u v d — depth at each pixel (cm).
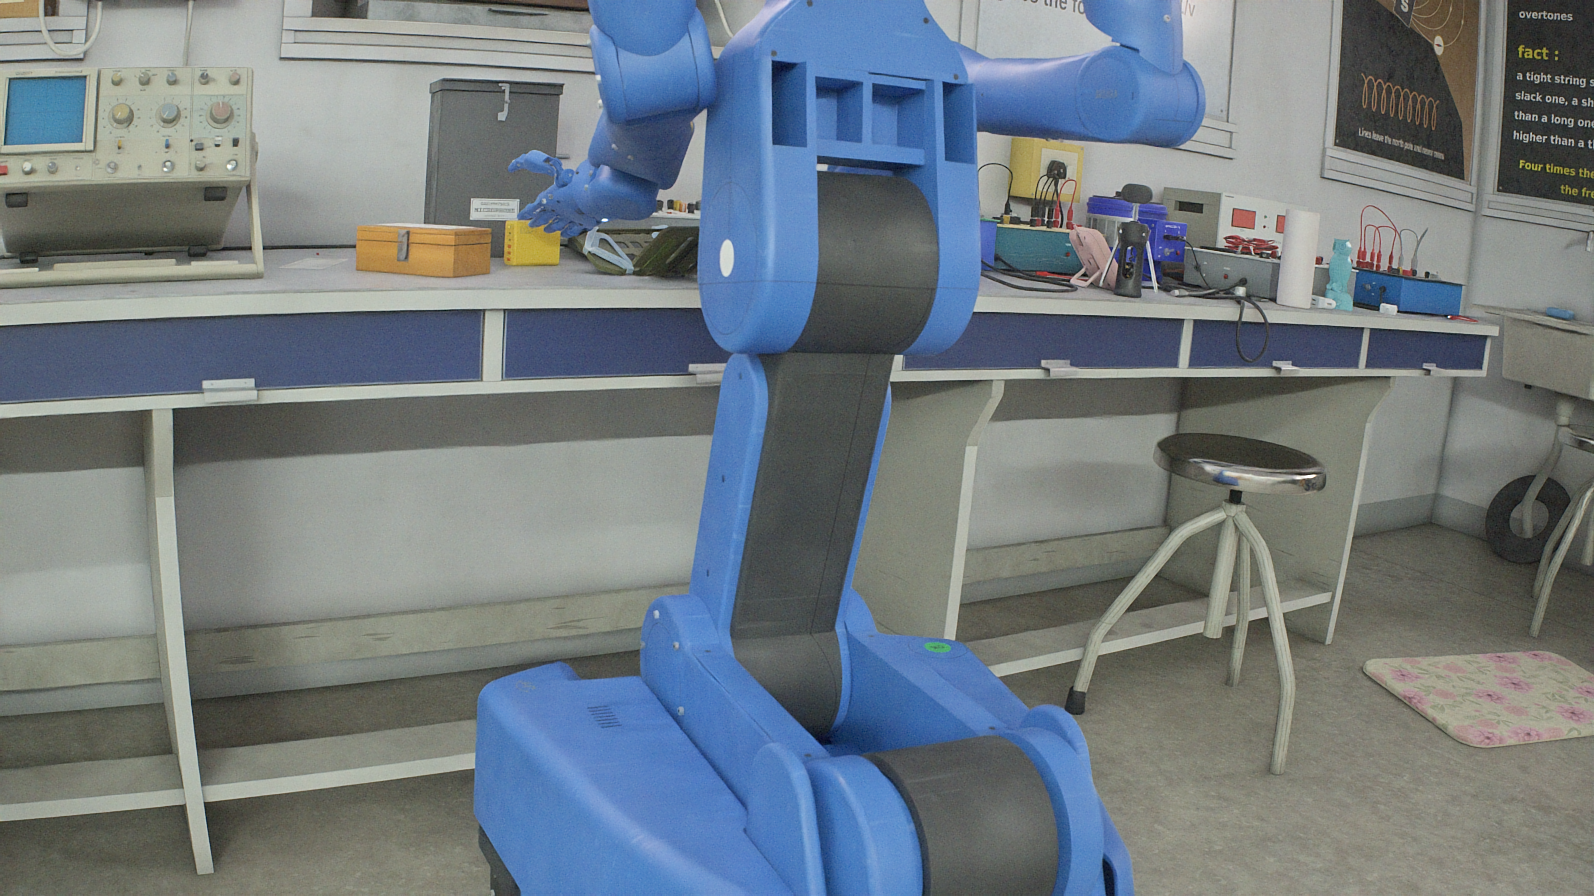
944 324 102.9
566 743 105.8
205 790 137.8
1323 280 231.5
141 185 126.6
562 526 214.0
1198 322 197.9
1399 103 311.0
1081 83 105.2
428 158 177.0
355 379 131.2
